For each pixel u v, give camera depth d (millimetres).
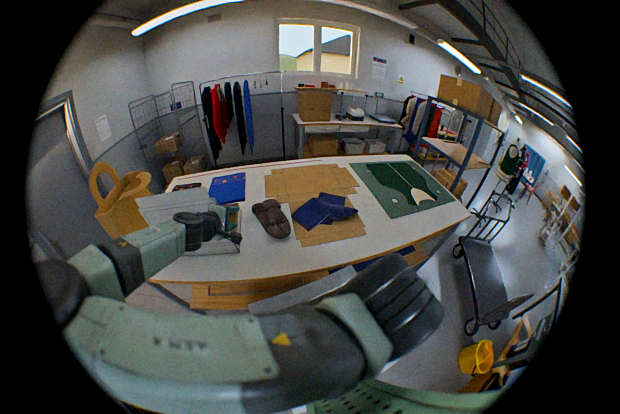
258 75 2098
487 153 3569
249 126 2027
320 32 1850
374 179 1109
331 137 2623
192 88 1918
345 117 2379
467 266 1102
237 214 755
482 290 837
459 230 1800
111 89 811
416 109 2445
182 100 1977
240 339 78
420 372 628
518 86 1449
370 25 1731
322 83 2249
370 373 73
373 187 1037
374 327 118
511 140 3709
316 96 1969
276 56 2013
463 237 1364
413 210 872
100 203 345
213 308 905
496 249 1403
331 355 74
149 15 730
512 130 3486
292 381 55
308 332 94
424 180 1123
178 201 442
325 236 750
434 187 1063
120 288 92
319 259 662
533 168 2494
